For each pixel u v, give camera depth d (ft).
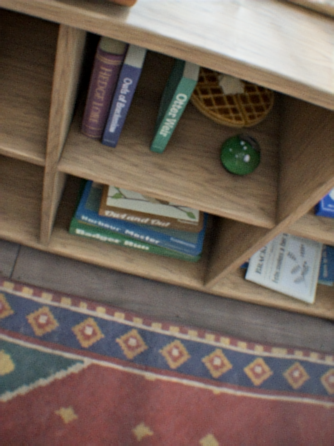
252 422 3.357
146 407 3.230
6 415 2.948
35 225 3.461
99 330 3.427
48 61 2.707
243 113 2.849
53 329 3.339
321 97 1.605
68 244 3.460
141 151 2.573
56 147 2.253
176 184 2.530
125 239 3.426
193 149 2.670
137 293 3.667
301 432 3.400
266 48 1.596
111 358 3.346
